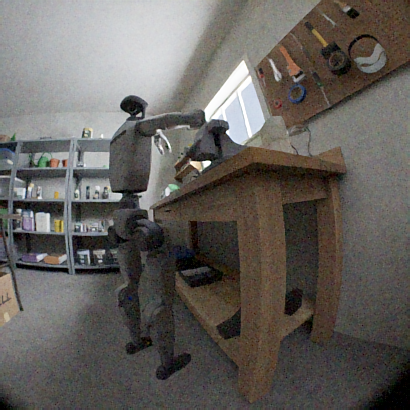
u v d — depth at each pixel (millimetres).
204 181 515
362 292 367
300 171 418
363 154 450
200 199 663
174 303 1082
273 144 460
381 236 355
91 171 1991
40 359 265
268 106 970
